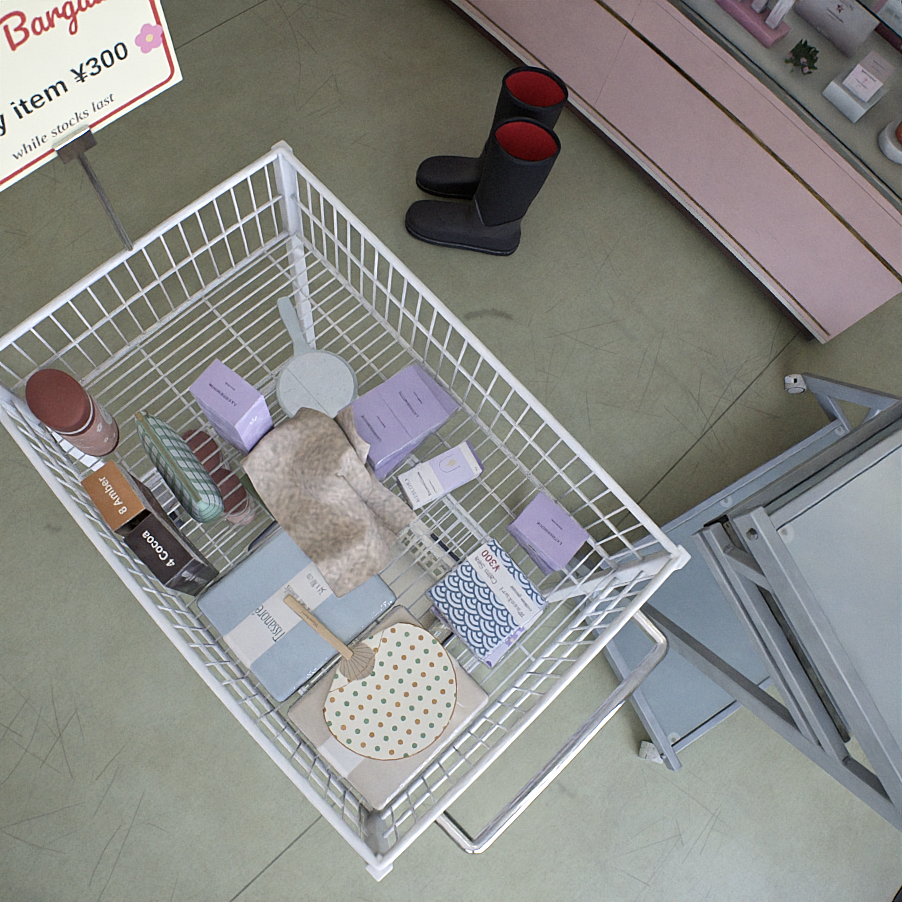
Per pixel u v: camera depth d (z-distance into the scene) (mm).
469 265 1751
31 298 1575
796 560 780
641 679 771
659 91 1595
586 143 1911
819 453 951
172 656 1418
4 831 1281
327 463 857
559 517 907
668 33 1463
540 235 1804
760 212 1619
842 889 1471
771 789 1511
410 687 833
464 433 1632
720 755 1516
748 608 867
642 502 1648
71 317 1576
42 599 1408
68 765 1331
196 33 1842
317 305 1013
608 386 1715
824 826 1504
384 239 1739
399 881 1362
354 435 871
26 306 1568
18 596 1402
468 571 914
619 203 1869
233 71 1821
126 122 1735
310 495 879
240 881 1321
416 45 1928
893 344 1883
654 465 1677
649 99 1635
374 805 797
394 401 916
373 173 1788
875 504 814
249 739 1397
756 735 1539
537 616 924
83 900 1270
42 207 1640
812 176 1441
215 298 1637
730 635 1505
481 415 1650
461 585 908
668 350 1766
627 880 1420
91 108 599
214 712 1401
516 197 1498
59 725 1348
